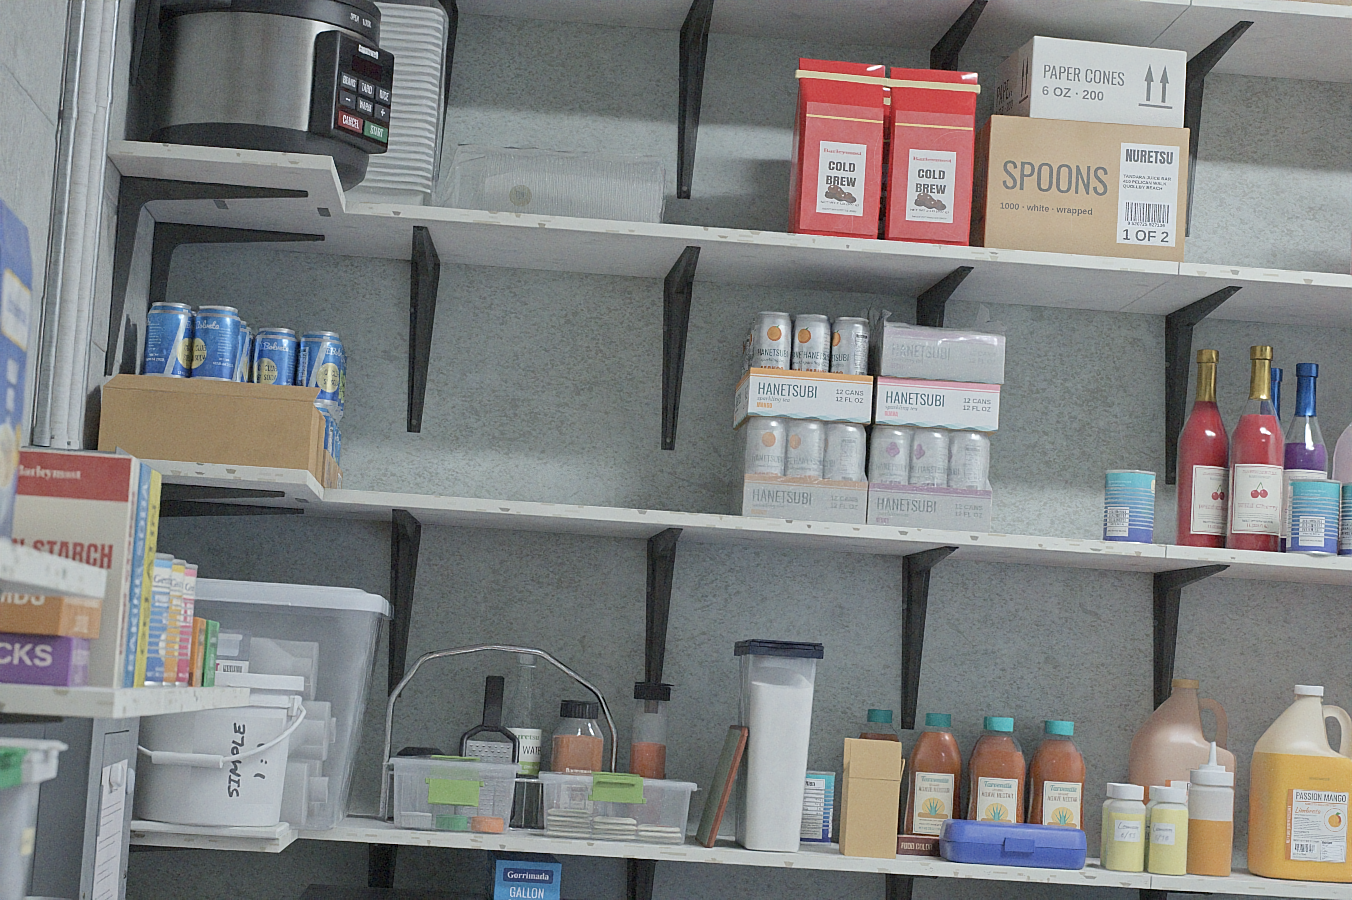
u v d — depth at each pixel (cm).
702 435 422.6
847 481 395.9
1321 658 426.1
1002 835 382.1
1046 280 402.6
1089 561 406.5
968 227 391.1
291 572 416.2
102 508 198.9
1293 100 434.3
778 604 421.0
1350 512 390.0
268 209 383.5
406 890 406.7
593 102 426.3
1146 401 428.0
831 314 425.8
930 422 397.2
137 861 410.6
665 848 377.4
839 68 395.1
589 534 418.8
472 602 417.7
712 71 428.1
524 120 425.3
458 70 425.3
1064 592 424.3
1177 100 399.2
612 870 415.4
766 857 378.2
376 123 369.6
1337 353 430.9
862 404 397.0
